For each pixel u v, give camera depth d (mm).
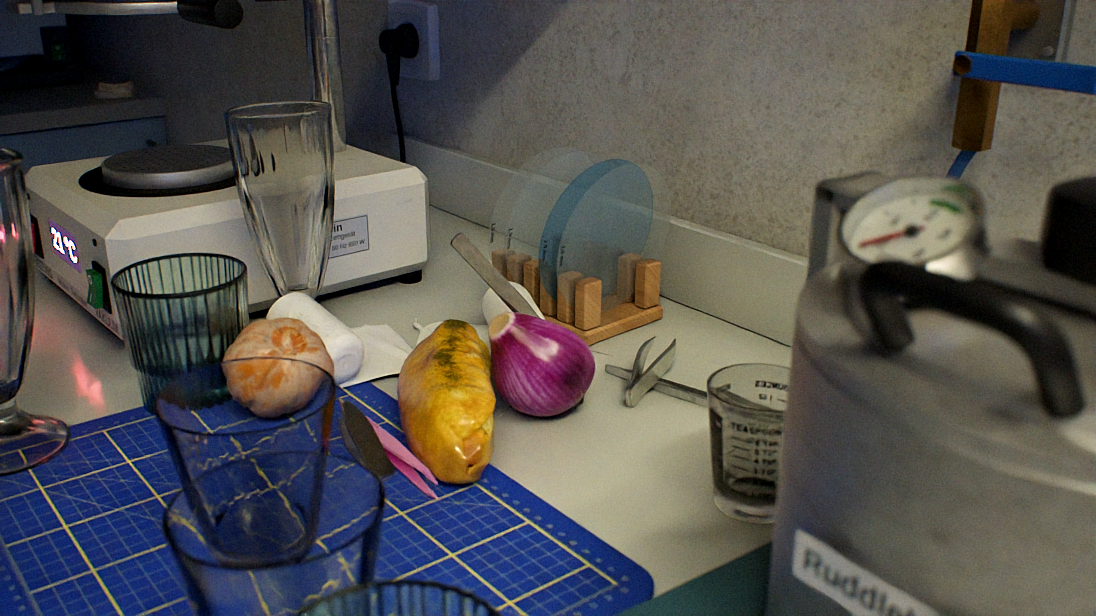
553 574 513
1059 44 585
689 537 550
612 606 490
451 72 1098
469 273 948
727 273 825
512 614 484
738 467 548
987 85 578
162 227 750
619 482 603
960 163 662
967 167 659
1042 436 250
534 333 647
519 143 1031
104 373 740
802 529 321
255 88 1511
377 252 876
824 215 375
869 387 278
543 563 522
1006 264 325
